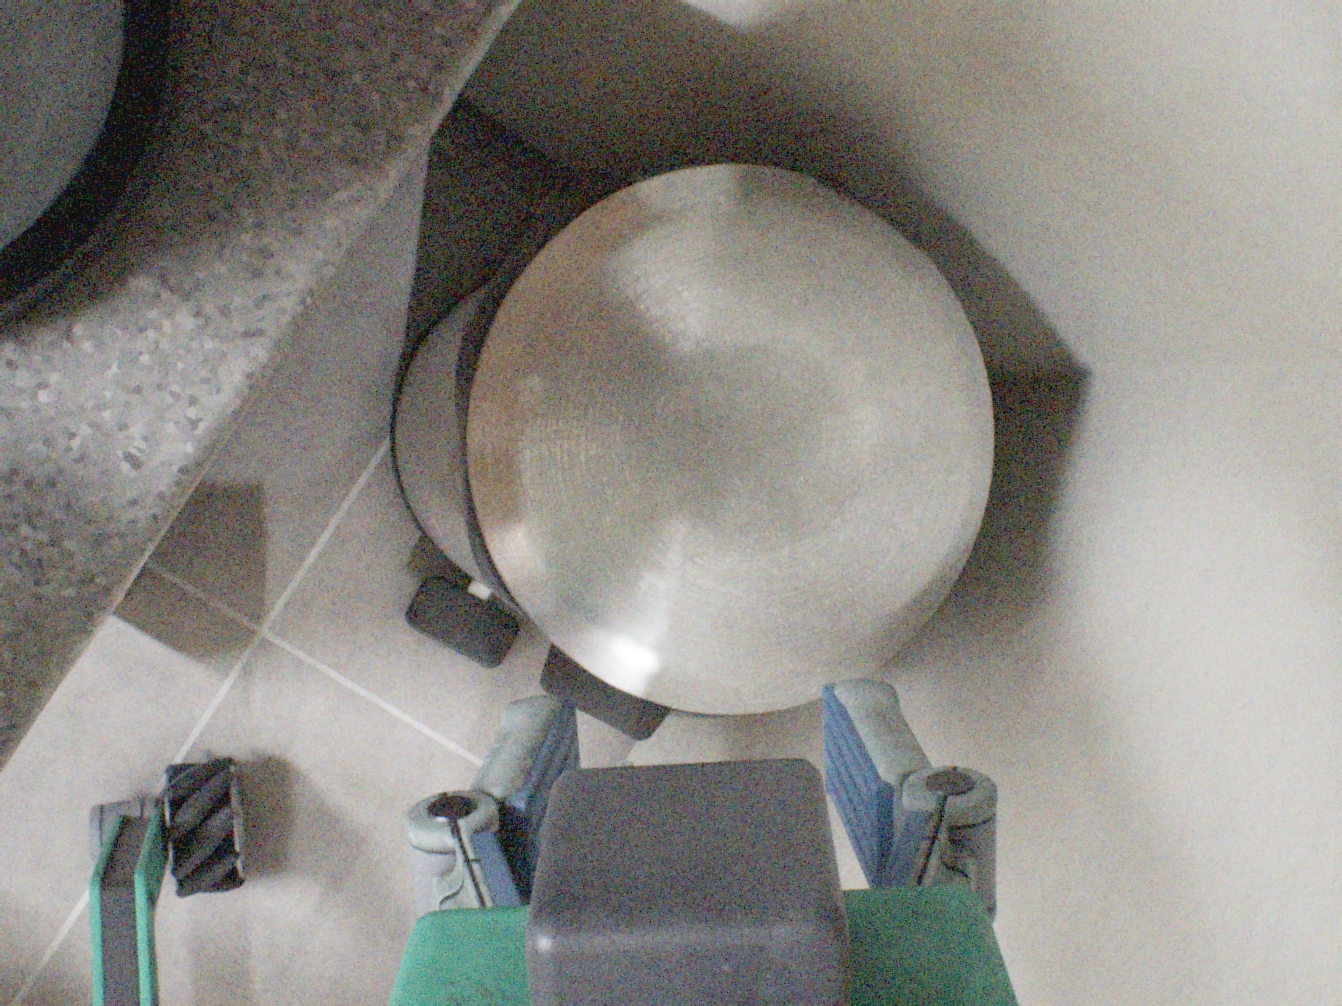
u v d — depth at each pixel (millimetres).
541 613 817
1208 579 793
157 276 438
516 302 802
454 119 1347
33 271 411
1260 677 712
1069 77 708
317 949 1368
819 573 831
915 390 842
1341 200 668
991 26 707
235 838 1241
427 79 453
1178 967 649
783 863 157
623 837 164
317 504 1341
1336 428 773
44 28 329
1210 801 692
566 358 795
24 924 1304
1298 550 742
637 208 809
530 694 1401
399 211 1341
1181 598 804
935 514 854
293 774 1352
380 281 1341
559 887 155
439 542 1243
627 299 799
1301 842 630
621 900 152
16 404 431
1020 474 1056
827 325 821
